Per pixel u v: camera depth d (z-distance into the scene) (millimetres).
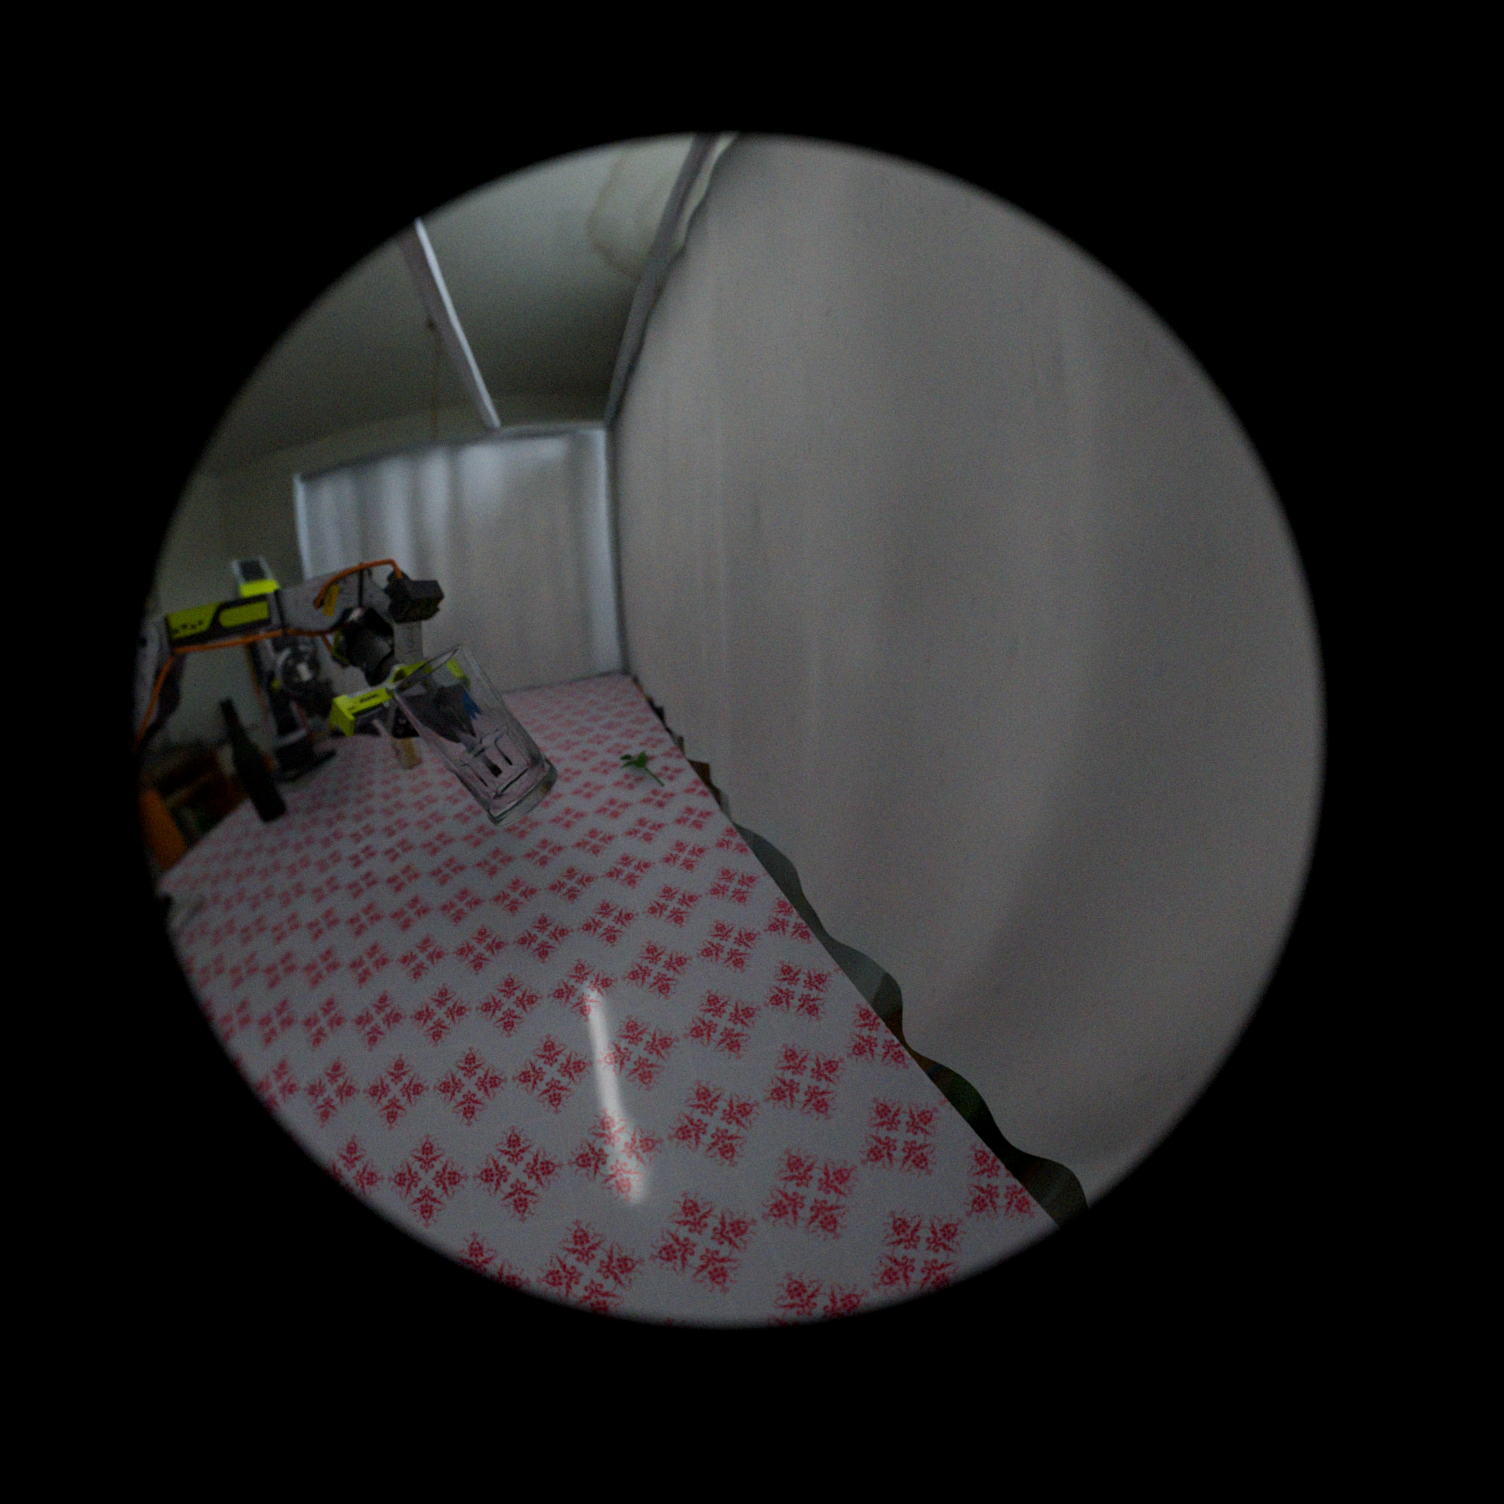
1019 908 112
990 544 119
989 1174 87
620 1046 185
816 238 108
